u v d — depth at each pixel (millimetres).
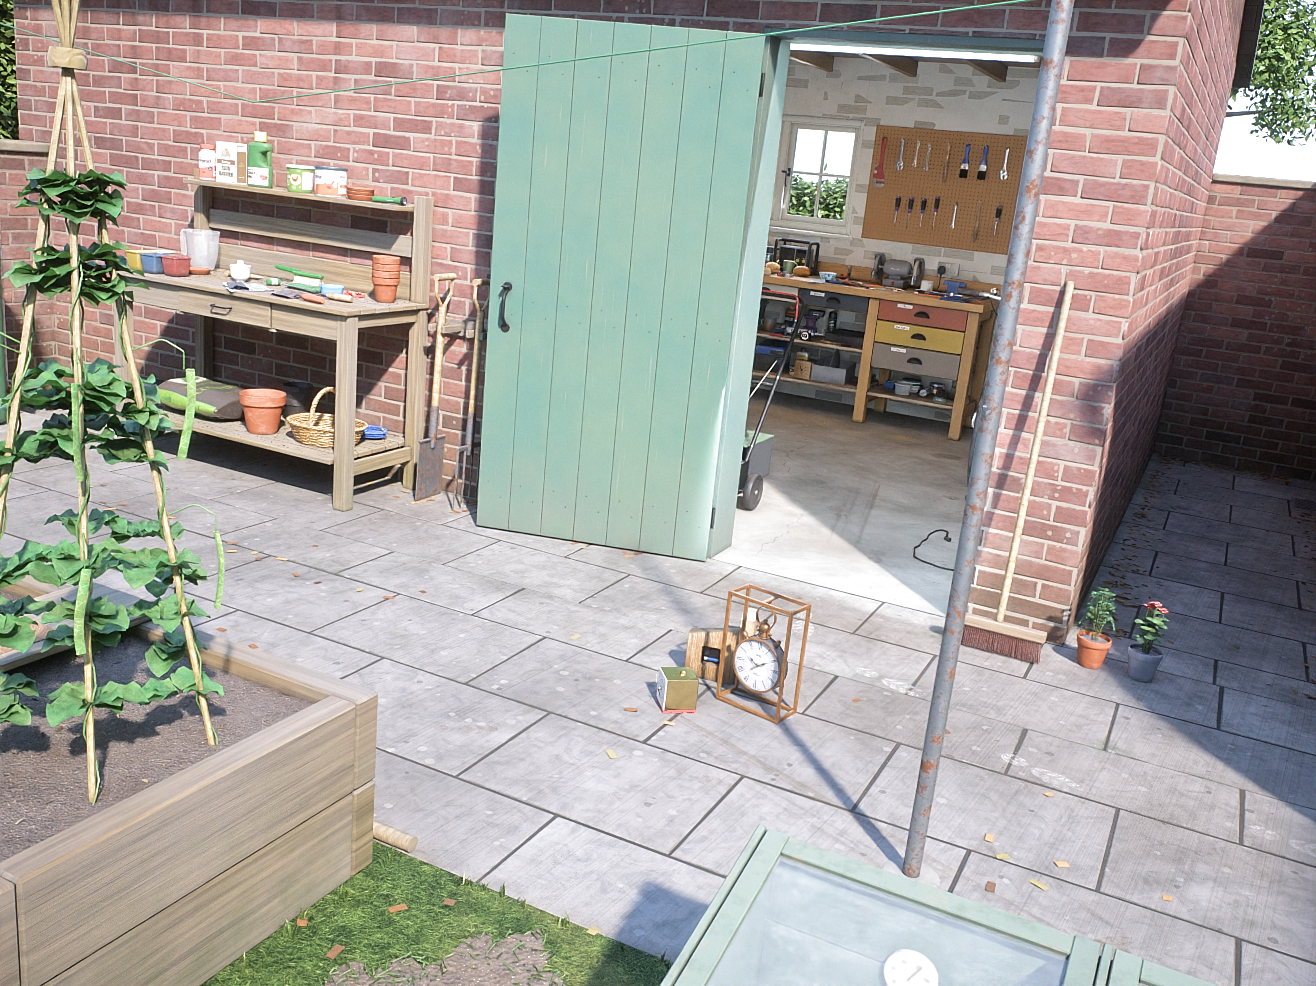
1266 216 7394
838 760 3277
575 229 4580
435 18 4952
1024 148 7723
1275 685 4130
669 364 4635
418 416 5332
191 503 4911
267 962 2256
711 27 4424
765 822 2923
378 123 5188
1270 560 5677
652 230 4521
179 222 5840
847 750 3340
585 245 4588
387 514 5024
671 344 4614
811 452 6971
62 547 2022
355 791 2489
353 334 4826
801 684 3746
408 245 5194
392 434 5497
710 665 3691
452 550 4659
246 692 2507
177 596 2184
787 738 3374
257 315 4991
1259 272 7472
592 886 2594
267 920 2306
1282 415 7572
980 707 3707
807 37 4278
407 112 5106
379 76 5137
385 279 5046
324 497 5175
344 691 2468
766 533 5294
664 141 4431
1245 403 7653
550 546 4825
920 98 7978
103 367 2094
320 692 2468
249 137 5529
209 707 2427
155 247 5947
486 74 4895
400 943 2347
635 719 3398
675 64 4356
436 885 2542
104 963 1948
